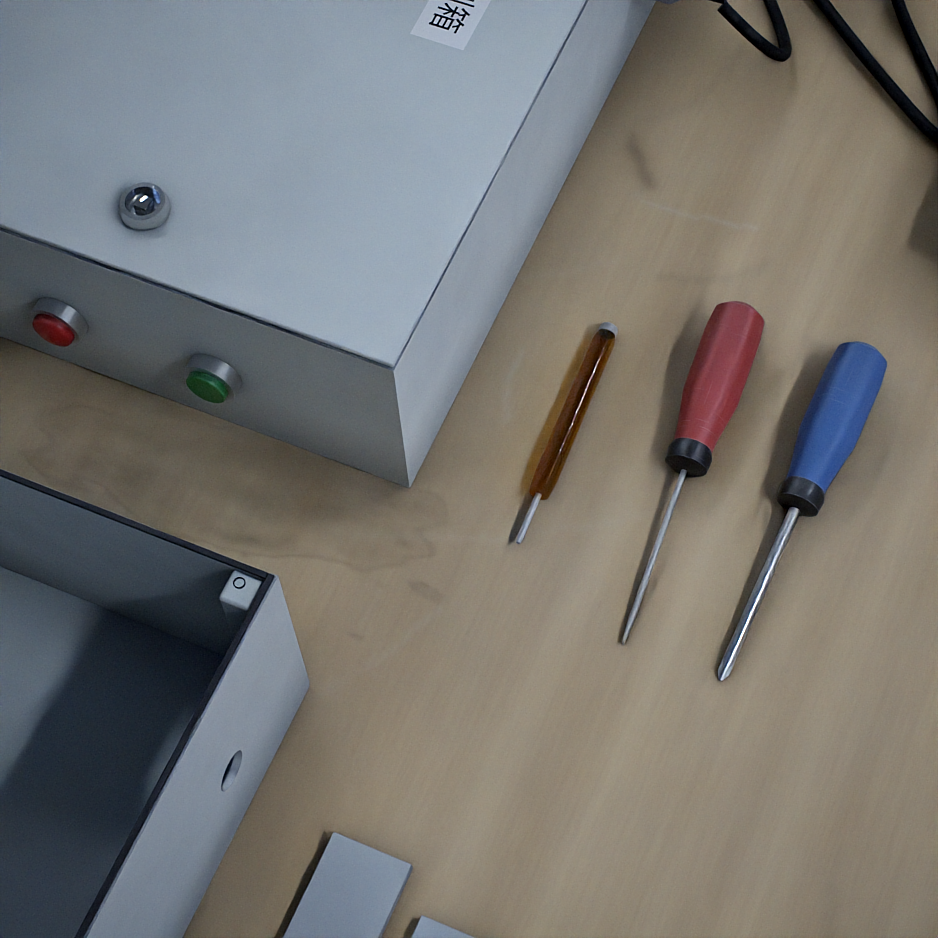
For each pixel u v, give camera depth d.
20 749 0.931
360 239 0.919
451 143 0.944
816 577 0.962
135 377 1.021
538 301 1.048
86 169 0.946
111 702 0.941
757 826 0.902
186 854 0.847
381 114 0.955
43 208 0.935
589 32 1.018
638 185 1.083
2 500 0.887
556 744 0.925
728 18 1.079
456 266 0.930
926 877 0.888
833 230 1.063
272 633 0.853
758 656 0.943
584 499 0.989
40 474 1.008
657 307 1.043
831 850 0.895
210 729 0.816
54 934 0.887
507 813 0.910
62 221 0.931
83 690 0.944
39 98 0.968
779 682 0.936
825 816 0.903
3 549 0.951
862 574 0.962
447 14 0.983
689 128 1.101
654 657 0.945
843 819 0.902
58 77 0.974
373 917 0.881
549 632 0.954
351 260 0.914
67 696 0.943
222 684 0.810
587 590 0.964
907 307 1.037
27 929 0.888
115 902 0.777
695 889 0.889
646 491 0.989
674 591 0.962
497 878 0.895
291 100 0.961
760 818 0.904
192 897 0.879
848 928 0.878
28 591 0.971
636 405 1.014
